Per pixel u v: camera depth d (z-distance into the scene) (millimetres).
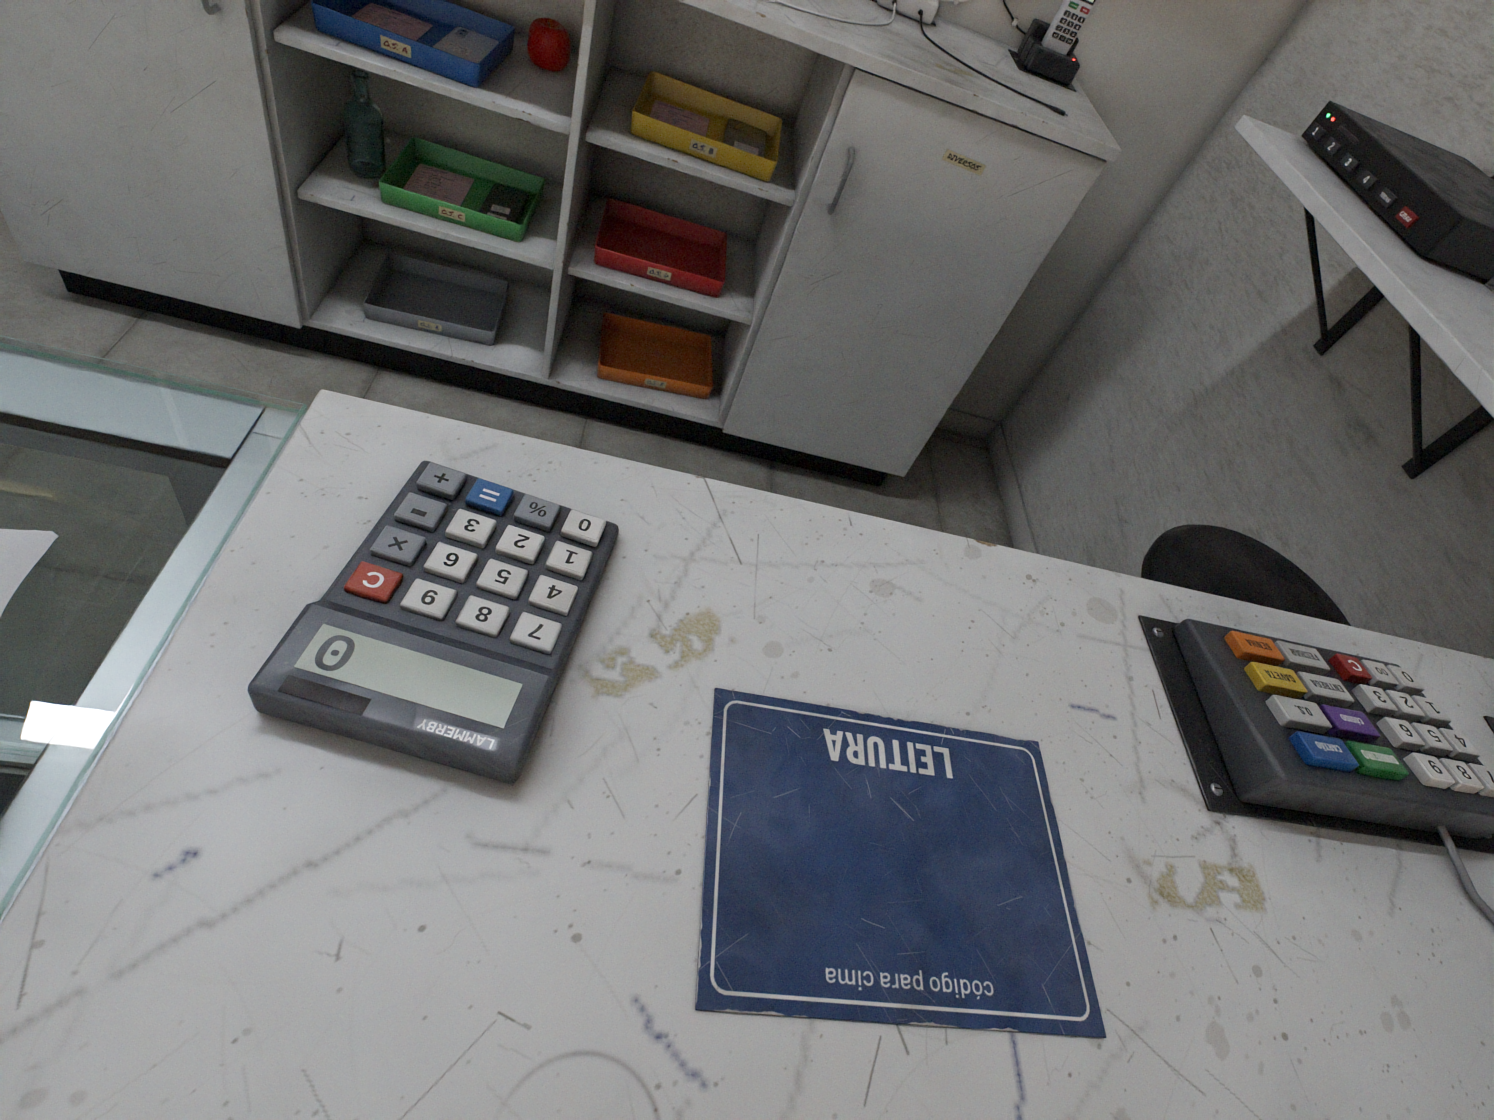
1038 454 1976
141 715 277
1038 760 387
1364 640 540
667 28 1452
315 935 253
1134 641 465
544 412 1765
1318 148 987
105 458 361
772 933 297
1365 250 801
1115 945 339
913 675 397
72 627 1179
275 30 1196
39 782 262
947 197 1346
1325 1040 342
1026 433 2054
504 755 288
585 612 352
